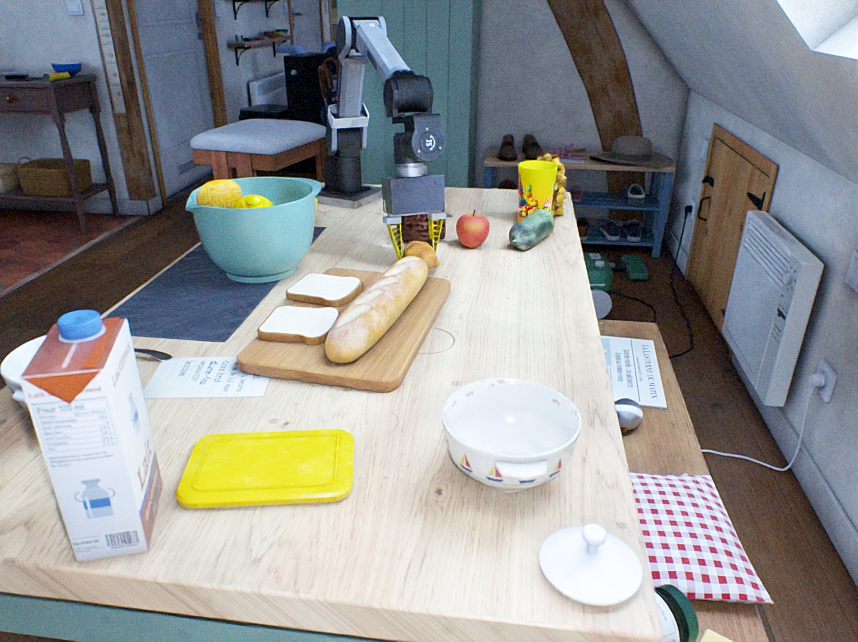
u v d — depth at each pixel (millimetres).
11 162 3988
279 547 586
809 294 1747
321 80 3242
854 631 1382
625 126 3404
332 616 543
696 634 804
